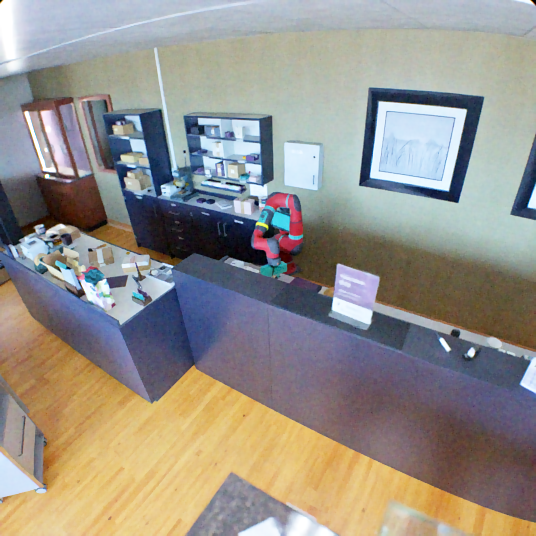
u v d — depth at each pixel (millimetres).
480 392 1385
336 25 1972
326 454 2159
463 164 2283
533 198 2121
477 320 2852
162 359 2429
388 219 2840
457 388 1444
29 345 3091
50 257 2479
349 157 2743
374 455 2072
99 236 5045
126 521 1813
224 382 2655
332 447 2199
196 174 3506
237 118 2886
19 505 1827
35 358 2946
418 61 2109
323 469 2074
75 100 4281
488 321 2797
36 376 2765
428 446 1750
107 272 2525
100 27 1358
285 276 2458
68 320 2553
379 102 2367
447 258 2728
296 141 2897
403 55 2138
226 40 2751
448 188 2418
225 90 3025
